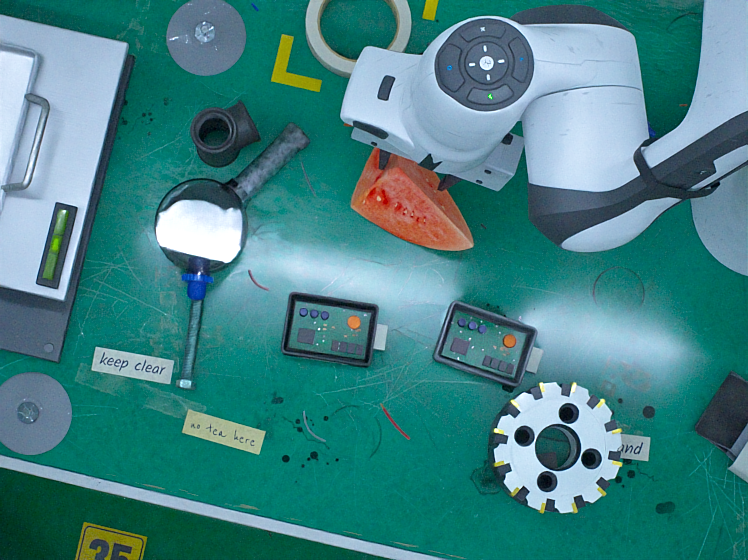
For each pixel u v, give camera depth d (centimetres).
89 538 235.9
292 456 158.6
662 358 160.7
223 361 159.5
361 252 161.1
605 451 153.3
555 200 121.5
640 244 161.9
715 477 159.4
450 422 159.4
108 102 156.1
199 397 159.1
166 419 158.7
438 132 123.4
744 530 158.9
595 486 152.9
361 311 159.7
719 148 110.0
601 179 119.4
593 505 158.8
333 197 161.7
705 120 109.9
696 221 161.6
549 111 122.3
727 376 160.3
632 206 118.4
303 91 162.8
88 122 155.8
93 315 159.7
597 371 160.3
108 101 156.1
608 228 121.1
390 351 160.1
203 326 159.9
